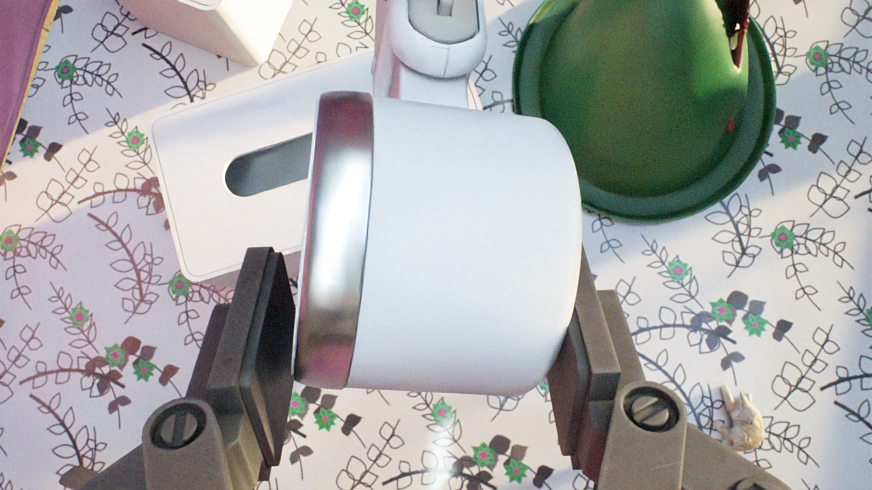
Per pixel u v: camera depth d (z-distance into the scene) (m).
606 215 0.579
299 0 0.634
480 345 0.124
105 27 0.641
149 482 0.104
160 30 0.628
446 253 0.117
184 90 0.628
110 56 0.637
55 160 0.625
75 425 0.591
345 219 0.114
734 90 0.526
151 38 0.637
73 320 0.604
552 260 0.121
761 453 0.557
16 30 0.612
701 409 0.565
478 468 0.568
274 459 0.133
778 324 0.571
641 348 0.574
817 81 0.597
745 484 0.107
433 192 0.118
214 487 0.103
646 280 0.582
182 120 0.504
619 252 0.586
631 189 0.579
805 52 0.602
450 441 0.572
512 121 0.136
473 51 0.160
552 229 0.121
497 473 0.566
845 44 0.601
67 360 0.599
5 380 0.600
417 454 0.572
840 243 0.577
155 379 0.593
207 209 0.494
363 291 0.116
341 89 0.501
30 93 0.636
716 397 0.565
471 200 0.119
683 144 0.537
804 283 0.574
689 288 0.579
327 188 0.115
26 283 0.611
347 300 0.115
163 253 0.608
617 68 0.510
